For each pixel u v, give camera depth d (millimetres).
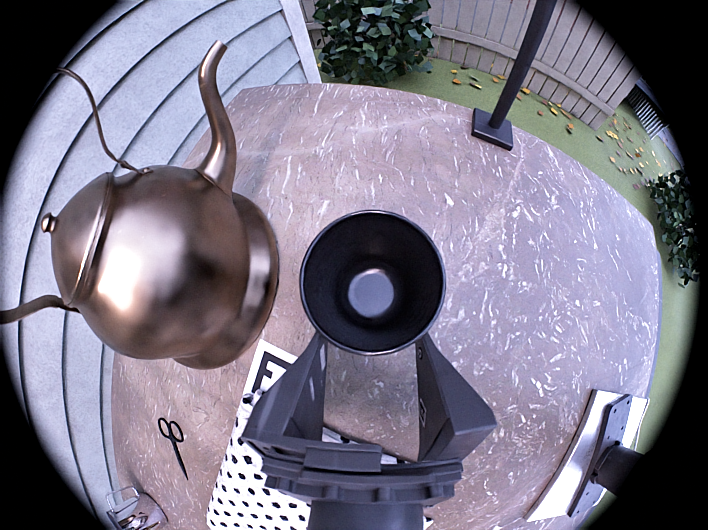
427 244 121
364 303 192
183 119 383
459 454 76
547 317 166
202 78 101
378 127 244
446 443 69
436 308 110
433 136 230
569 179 191
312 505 63
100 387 306
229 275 159
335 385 185
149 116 297
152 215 101
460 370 171
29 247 115
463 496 133
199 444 183
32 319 125
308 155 247
